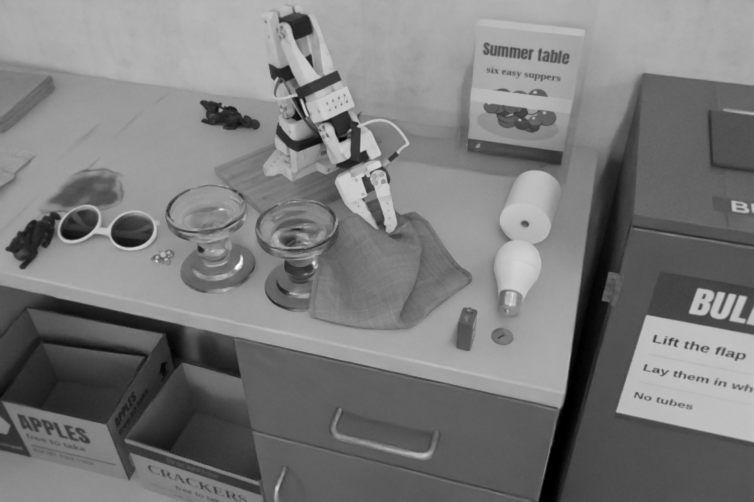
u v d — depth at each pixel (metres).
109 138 1.246
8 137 1.253
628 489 1.163
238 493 1.478
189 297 0.952
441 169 1.162
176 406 1.670
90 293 0.966
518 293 0.909
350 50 1.227
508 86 1.102
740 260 0.846
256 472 1.639
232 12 1.246
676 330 0.935
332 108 0.966
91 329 1.750
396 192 1.118
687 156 0.935
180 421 1.704
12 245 0.980
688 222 0.834
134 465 1.645
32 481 1.635
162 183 1.145
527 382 0.839
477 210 1.081
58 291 0.984
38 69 1.442
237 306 0.938
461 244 1.023
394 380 0.899
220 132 1.255
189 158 1.196
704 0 1.022
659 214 0.846
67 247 1.031
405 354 0.873
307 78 0.955
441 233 1.042
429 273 0.975
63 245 1.035
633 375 1.006
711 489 1.106
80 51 1.392
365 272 0.958
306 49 1.001
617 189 1.192
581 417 1.093
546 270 0.980
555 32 1.033
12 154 1.204
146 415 1.555
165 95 1.355
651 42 1.078
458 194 1.111
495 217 1.068
